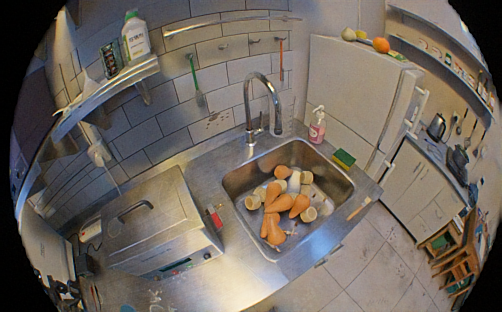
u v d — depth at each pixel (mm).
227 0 375
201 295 364
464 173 501
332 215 519
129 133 490
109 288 302
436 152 729
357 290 885
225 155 734
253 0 413
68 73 190
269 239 620
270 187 720
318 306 864
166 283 377
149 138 556
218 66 545
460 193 462
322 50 599
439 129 735
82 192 437
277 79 723
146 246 253
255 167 747
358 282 932
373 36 859
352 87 578
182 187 348
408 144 884
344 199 666
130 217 292
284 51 641
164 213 303
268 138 792
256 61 610
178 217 298
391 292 760
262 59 617
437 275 560
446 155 703
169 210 308
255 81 672
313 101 820
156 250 268
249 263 437
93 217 508
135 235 264
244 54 564
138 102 451
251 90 691
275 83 732
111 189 547
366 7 624
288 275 405
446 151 732
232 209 562
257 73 466
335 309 816
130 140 507
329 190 749
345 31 496
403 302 625
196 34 420
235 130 771
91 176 448
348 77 569
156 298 333
